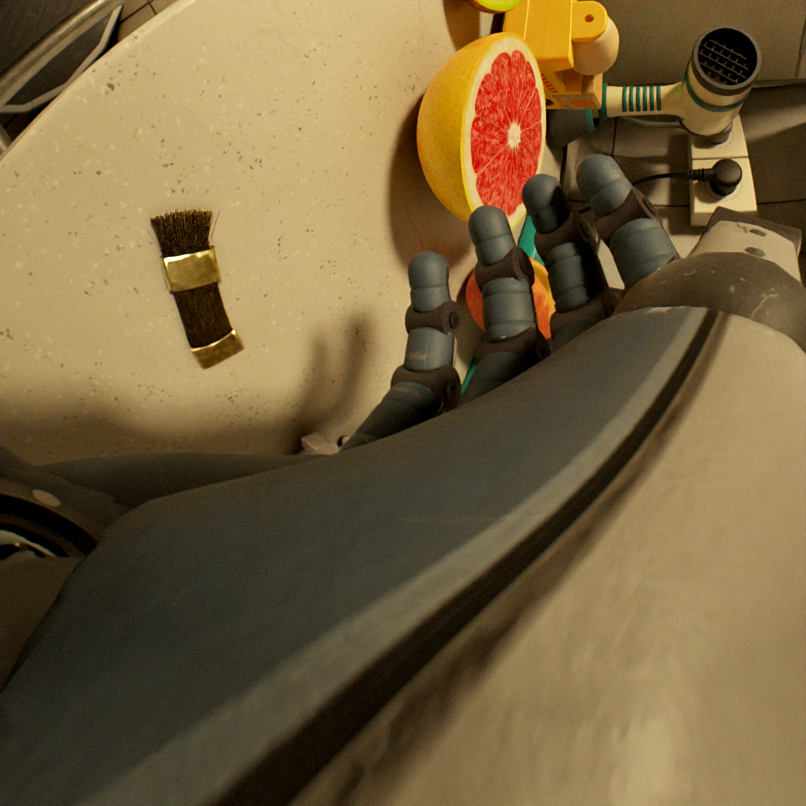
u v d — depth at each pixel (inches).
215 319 2.60
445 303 2.52
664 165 17.83
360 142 5.72
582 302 2.24
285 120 4.46
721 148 15.46
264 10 4.31
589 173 2.93
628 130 21.13
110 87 2.32
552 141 14.78
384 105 6.38
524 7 10.02
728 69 9.56
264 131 4.12
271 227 3.91
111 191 2.08
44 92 9.59
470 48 6.33
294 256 4.11
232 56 3.82
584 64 9.60
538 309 6.55
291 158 4.45
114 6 4.06
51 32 2.81
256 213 3.76
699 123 12.36
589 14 9.00
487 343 2.24
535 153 8.04
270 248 3.80
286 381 3.13
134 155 2.46
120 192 2.18
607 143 20.89
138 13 22.08
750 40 9.35
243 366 2.68
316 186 4.75
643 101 13.87
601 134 21.71
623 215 2.54
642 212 2.45
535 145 8.07
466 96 5.39
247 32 4.05
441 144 5.32
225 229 3.29
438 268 2.75
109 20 14.59
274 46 4.42
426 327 2.33
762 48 17.25
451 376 1.98
